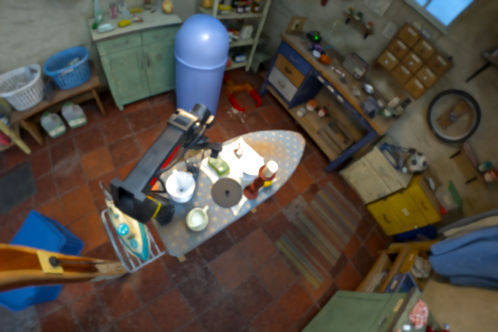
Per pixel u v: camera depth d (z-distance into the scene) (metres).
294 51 1.856
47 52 1.229
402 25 1.354
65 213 1.346
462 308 0.870
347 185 2.261
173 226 0.766
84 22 1.283
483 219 0.834
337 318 1.198
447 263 1.037
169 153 0.438
